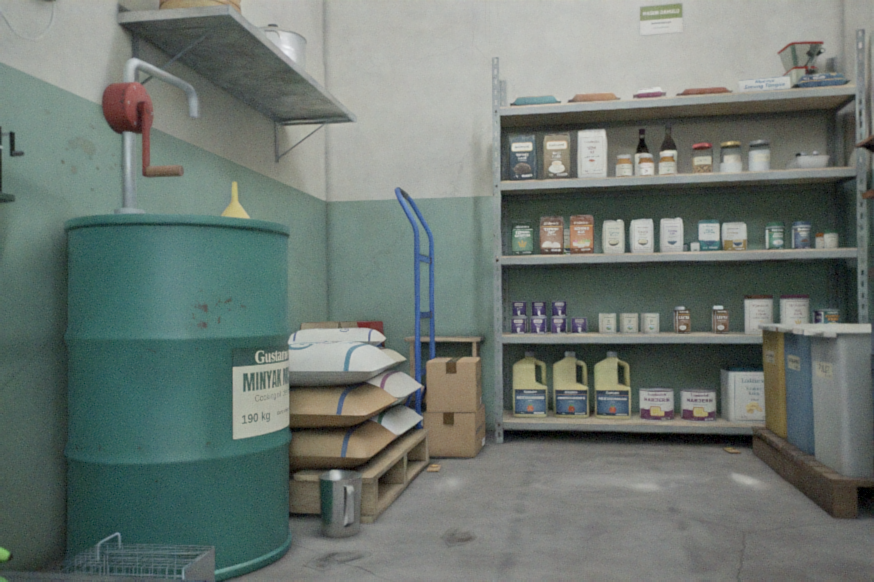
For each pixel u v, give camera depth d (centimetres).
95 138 216.2
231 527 182.8
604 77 390.1
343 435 236.2
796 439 280.1
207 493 179.5
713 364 378.8
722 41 380.1
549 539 210.1
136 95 183.5
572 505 245.8
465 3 403.6
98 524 178.0
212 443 180.3
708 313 379.5
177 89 261.1
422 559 194.3
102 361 178.1
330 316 414.8
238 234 185.3
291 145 365.2
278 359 197.4
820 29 372.2
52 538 197.3
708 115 379.0
